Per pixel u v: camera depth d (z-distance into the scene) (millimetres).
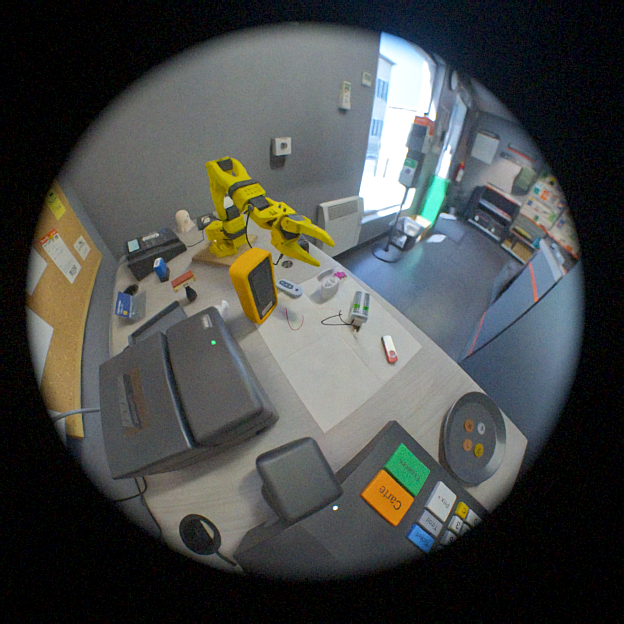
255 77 392
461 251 1968
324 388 284
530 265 671
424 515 113
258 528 132
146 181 448
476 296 1448
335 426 246
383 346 331
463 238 2237
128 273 460
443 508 116
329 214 1094
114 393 129
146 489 135
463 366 851
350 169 1033
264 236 559
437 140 1335
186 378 154
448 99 942
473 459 176
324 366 309
